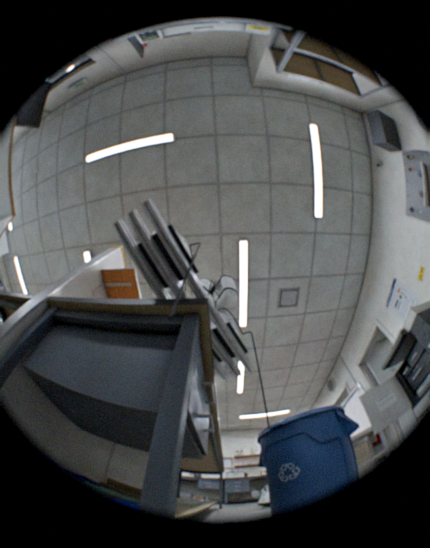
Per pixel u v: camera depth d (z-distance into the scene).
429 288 1.091
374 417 0.730
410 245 1.412
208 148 1.948
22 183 1.938
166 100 1.688
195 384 0.453
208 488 2.025
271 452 0.796
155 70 1.462
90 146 1.871
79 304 0.624
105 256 1.174
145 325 0.580
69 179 2.022
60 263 2.482
